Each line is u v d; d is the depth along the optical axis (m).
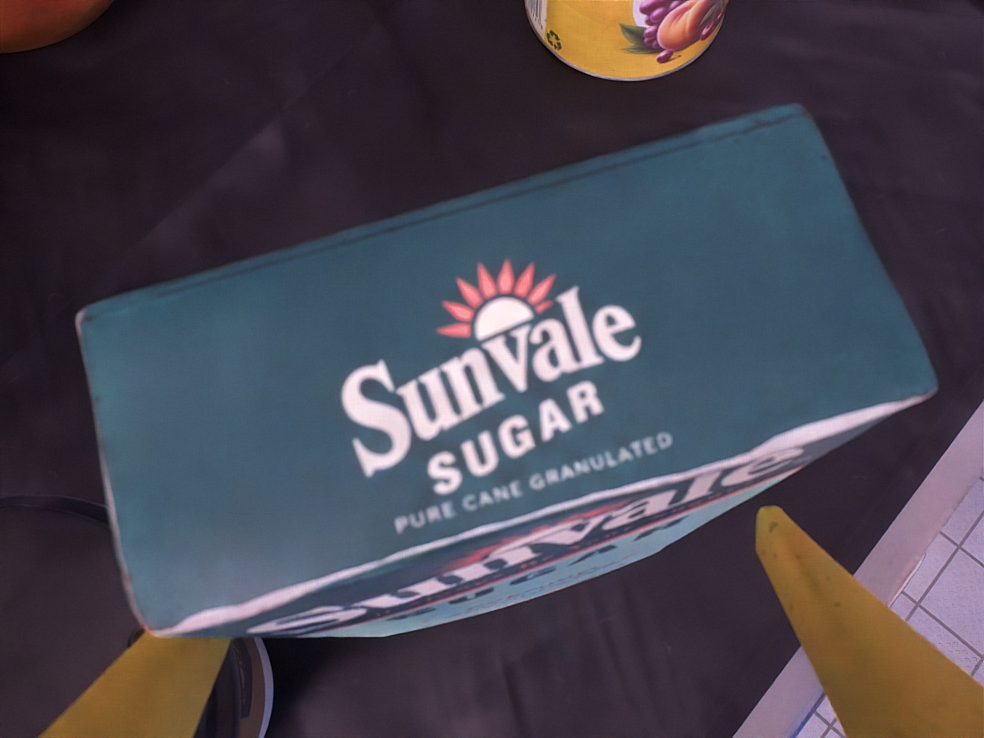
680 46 0.295
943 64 0.309
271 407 0.091
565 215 0.096
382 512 0.087
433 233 0.096
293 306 0.094
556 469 0.088
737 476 0.115
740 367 0.091
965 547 1.134
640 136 0.301
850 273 0.094
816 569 0.121
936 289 0.282
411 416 0.089
